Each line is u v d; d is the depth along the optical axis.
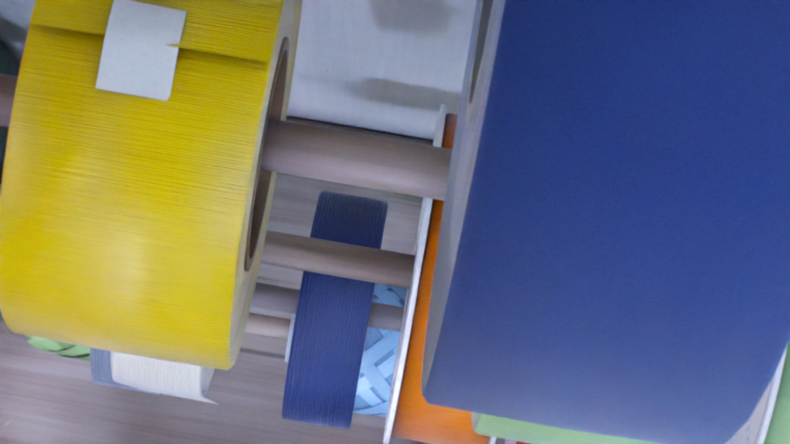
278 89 0.403
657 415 0.168
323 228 0.766
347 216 0.773
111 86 0.350
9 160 0.351
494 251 0.153
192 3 0.355
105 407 1.161
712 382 0.162
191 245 0.354
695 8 0.142
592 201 0.149
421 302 0.542
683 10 0.142
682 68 0.144
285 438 1.162
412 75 0.995
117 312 0.365
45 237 0.355
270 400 1.164
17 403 1.161
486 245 0.153
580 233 0.151
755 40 0.143
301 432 1.162
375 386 0.967
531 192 0.150
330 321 0.755
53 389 1.162
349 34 0.922
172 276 0.357
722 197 0.148
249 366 1.165
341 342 0.756
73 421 1.160
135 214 0.352
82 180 0.351
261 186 0.407
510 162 0.148
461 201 0.174
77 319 0.369
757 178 0.147
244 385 1.164
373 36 0.918
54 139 0.350
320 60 0.996
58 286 0.362
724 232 0.150
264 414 1.163
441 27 0.875
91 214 0.353
